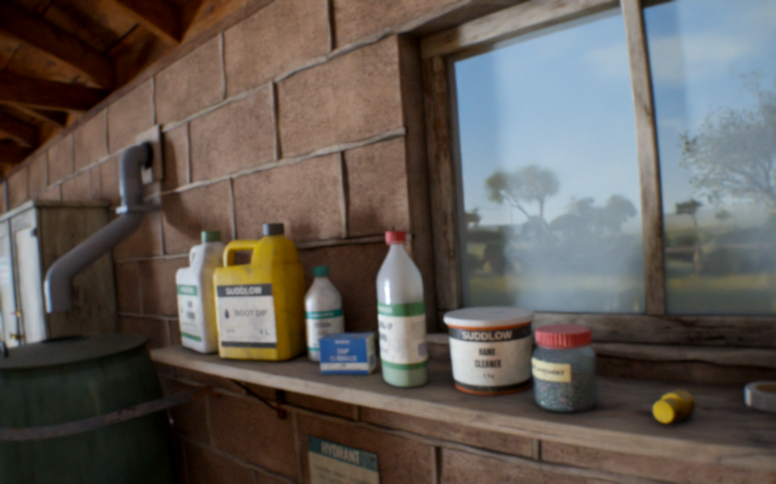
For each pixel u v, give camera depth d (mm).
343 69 977
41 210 1541
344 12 964
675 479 642
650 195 705
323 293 920
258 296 944
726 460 427
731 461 424
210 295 1053
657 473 657
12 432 1010
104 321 1710
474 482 851
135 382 1219
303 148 1066
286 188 1108
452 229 930
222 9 1403
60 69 2007
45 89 1714
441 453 892
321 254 1054
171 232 1455
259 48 1140
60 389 1062
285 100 1093
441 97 917
